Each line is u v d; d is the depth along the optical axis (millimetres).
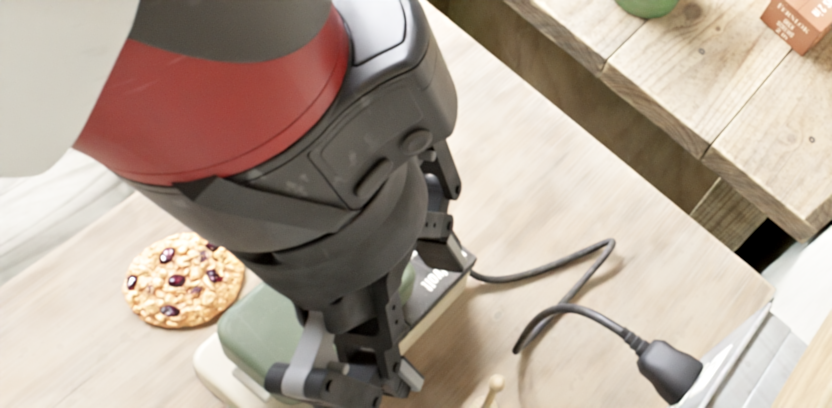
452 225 476
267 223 311
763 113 942
